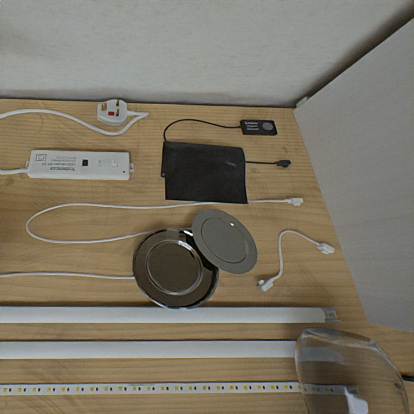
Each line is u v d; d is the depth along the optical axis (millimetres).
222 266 379
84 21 393
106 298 387
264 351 362
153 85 531
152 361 356
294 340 374
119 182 468
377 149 385
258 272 412
